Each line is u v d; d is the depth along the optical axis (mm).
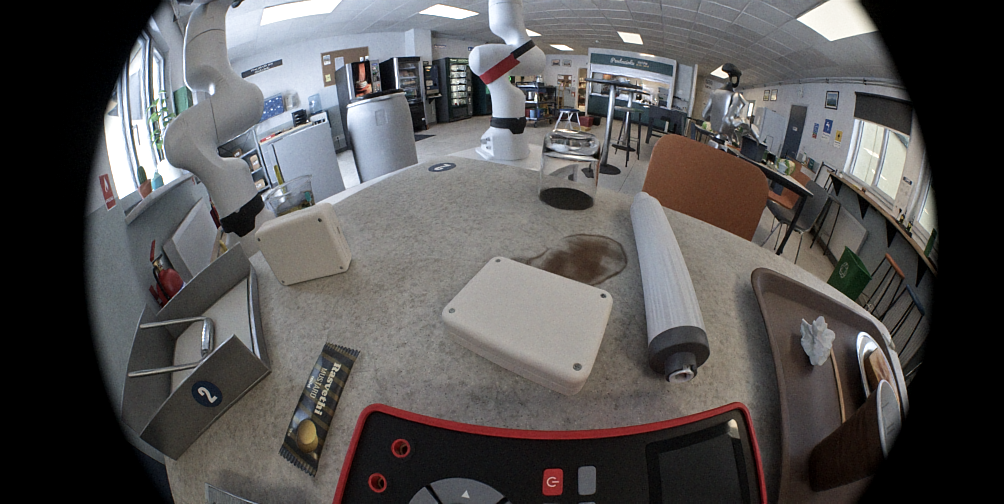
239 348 92
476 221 290
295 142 1030
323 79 3216
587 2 2680
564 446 74
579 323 137
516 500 58
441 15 3392
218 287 159
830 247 1262
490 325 139
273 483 54
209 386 64
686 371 107
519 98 677
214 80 129
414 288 203
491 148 792
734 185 488
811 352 96
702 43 2913
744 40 1763
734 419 66
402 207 326
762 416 86
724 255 236
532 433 78
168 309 82
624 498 53
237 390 88
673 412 112
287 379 119
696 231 279
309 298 186
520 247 249
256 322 140
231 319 140
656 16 2510
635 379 135
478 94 6624
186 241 486
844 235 980
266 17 969
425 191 367
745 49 2066
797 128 2064
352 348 151
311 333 156
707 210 569
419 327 171
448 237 264
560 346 126
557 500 57
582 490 59
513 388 136
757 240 1588
